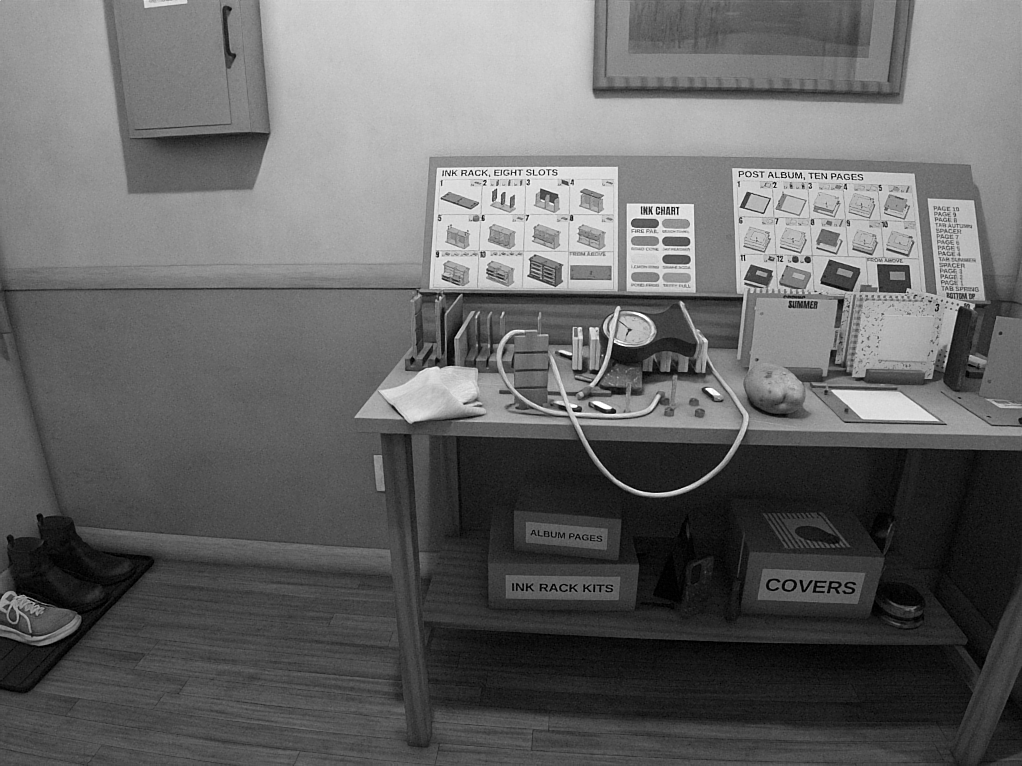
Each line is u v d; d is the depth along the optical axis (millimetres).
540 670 1554
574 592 1428
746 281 1364
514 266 1416
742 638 1354
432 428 1036
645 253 1393
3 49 1517
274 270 1642
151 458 1884
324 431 1792
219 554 1963
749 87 1376
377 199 1562
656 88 1399
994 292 1477
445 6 1401
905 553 1743
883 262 1342
